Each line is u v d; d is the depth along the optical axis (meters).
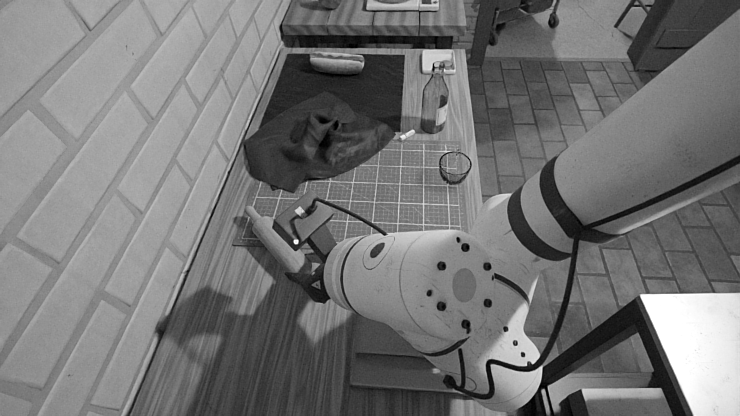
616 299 1.391
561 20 2.595
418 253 0.322
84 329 0.479
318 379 0.566
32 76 0.398
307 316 0.625
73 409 0.466
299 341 0.601
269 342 0.602
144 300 0.586
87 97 0.469
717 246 1.507
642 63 2.167
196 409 0.547
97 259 0.494
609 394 0.982
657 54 2.117
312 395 0.553
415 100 0.957
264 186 0.796
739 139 0.234
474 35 2.155
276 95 0.988
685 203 0.295
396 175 0.801
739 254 1.484
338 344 0.596
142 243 0.577
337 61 0.998
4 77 0.370
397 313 0.338
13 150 0.383
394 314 0.343
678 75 0.257
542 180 0.378
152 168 0.593
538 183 0.387
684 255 1.488
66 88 0.440
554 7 2.449
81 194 0.465
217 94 0.785
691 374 0.570
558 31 2.511
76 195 0.458
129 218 0.549
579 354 0.860
